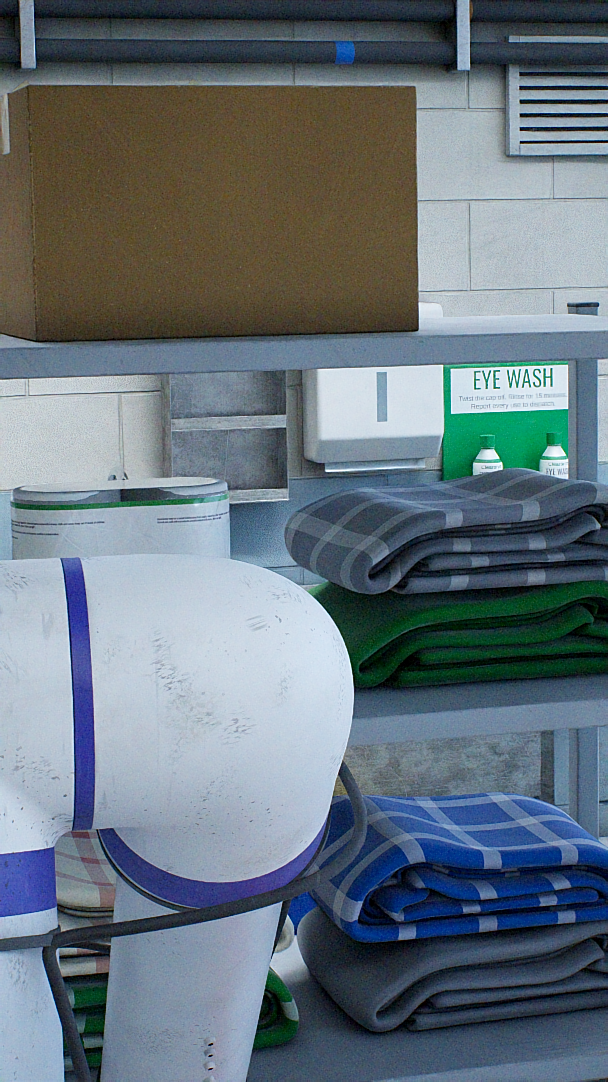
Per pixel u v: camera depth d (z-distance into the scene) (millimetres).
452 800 2675
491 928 2427
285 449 4832
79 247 2194
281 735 949
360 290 2279
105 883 2347
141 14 4649
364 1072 2306
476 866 2415
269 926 1124
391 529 2350
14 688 920
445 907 2408
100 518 2277
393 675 2379
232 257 2238
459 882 2427
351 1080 2285
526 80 4947
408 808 2608
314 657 957
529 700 2299
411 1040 2396
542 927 2478
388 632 2349
